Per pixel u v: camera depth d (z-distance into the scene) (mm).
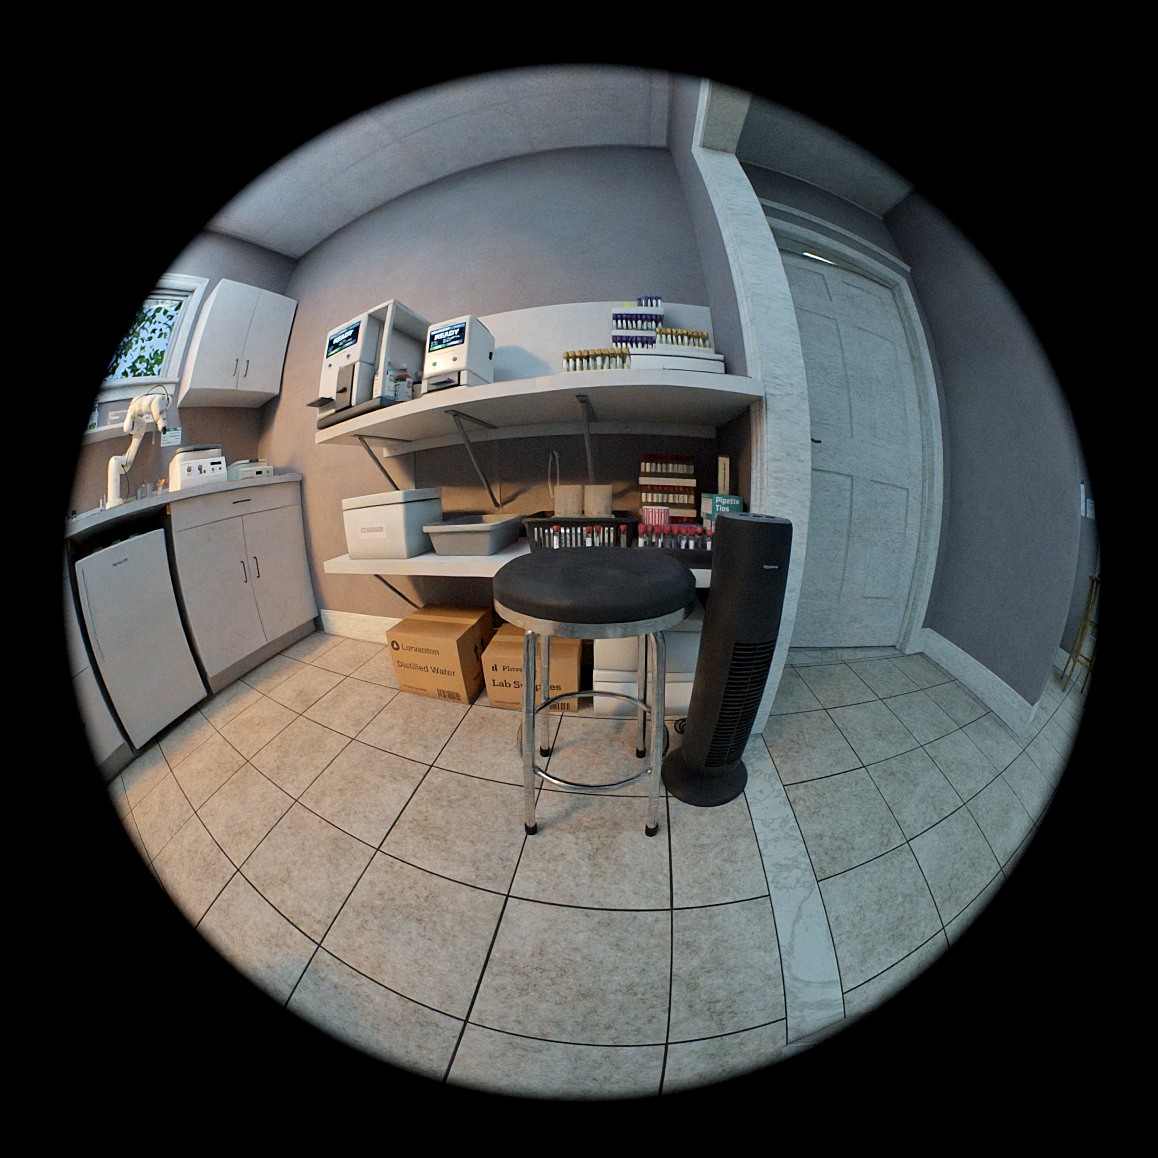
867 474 1039
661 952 282
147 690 322
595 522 837
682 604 439
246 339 702
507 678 995
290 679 1011
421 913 331
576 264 864
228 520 829
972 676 656
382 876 387
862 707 841
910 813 366
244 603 952
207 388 593
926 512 950
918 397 808
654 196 677
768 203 559
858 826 421
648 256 817
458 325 724
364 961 173
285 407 1157
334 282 905
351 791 590
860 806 474
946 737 523
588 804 662
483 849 518
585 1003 185
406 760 749
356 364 682
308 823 441
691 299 863
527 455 1121
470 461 1150
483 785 704
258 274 572
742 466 823
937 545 922
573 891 432
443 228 807
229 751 518
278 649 1212
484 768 764
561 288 908
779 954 207
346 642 1409
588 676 1232
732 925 308
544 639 685
